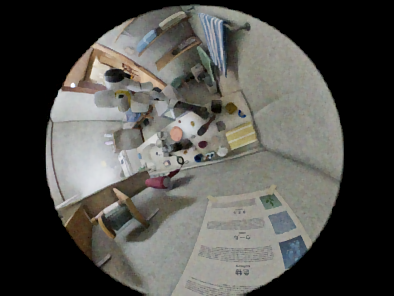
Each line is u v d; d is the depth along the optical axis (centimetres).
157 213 20.4
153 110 174.5
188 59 71.2
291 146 17.4
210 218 14.2
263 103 26.7
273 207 9.2
